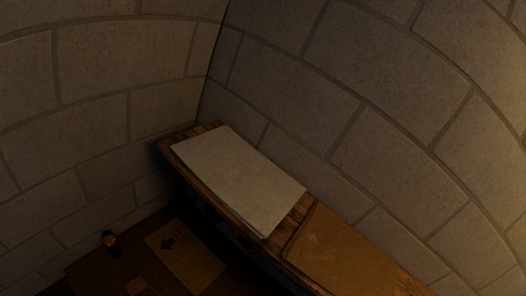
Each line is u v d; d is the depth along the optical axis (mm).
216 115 745
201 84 714
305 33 465
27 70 204
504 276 275
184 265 811
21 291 308
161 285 713
